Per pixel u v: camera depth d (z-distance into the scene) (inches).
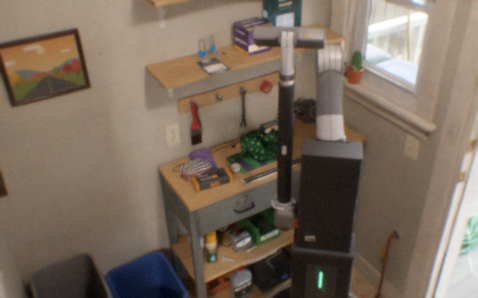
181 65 79.03
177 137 89.30
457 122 74.94
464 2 68.40
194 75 75.65
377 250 104.33
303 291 73.85
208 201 80.79
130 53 77.19
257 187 85.49
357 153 60.57
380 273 105.92
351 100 96.78
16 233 81.96
